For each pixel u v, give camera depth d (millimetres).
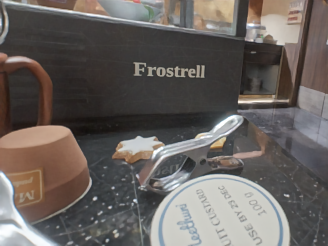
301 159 1639
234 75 433
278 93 3448
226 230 115
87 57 328
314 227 200
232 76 432
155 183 228
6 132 218
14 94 306
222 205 132
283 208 217
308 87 2914
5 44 292
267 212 130
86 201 205
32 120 320
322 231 197
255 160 297
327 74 2633
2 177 143
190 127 385
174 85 387
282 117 2575
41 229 177
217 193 141
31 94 313
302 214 212
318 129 2308
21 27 294
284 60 3309
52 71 316
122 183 231
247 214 127
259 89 3716
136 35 347
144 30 350
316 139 2041
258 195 143
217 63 412
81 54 324
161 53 367
